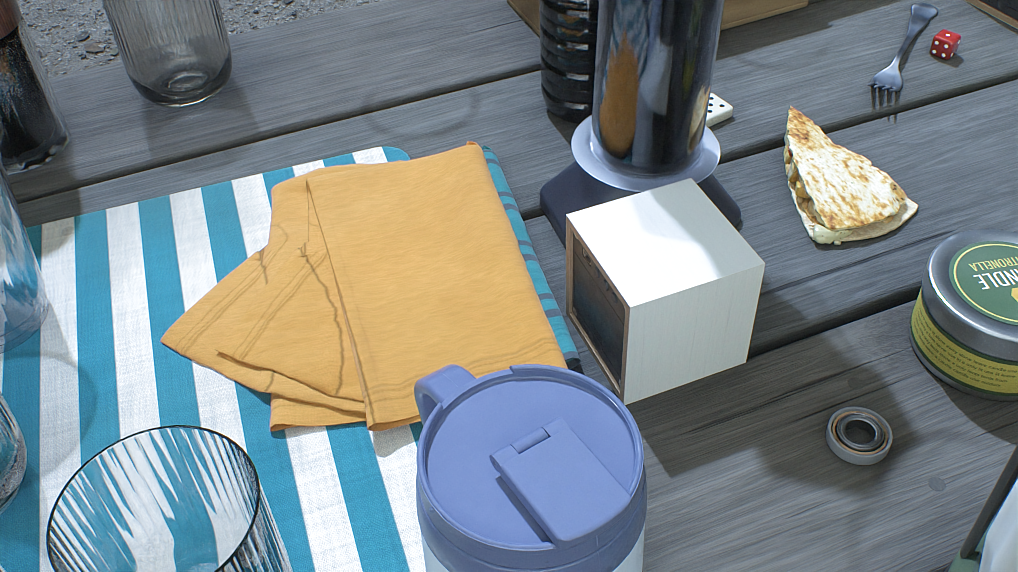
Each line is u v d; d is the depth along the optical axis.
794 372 0.523
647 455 0.489
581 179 0.593
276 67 0.754
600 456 0.360
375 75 0.741
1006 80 0.720
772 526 0.458
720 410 0.507
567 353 0.522
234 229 0.615
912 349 0.531
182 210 0.630
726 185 0.635
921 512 0.460
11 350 0.548
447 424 0.372
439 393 0.400
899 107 0.695
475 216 0.576
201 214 0.626
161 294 0.576
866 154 0.653
